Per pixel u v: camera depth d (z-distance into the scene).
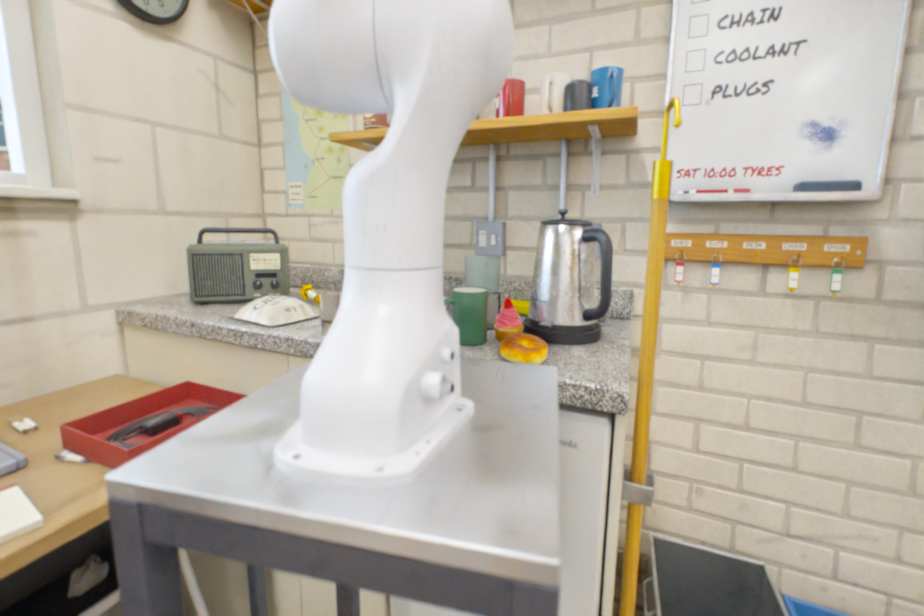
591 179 1.132
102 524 1.121
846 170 0.913
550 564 0.266
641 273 1.119
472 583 0.283
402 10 0.371
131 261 1.215
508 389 0.540
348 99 0.420
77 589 0.895
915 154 0.877
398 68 0.384
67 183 1.089
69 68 1.055
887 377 0.944
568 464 0.714
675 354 1.115
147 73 1.221
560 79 1.020
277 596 1.080
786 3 0.915
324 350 0.392
